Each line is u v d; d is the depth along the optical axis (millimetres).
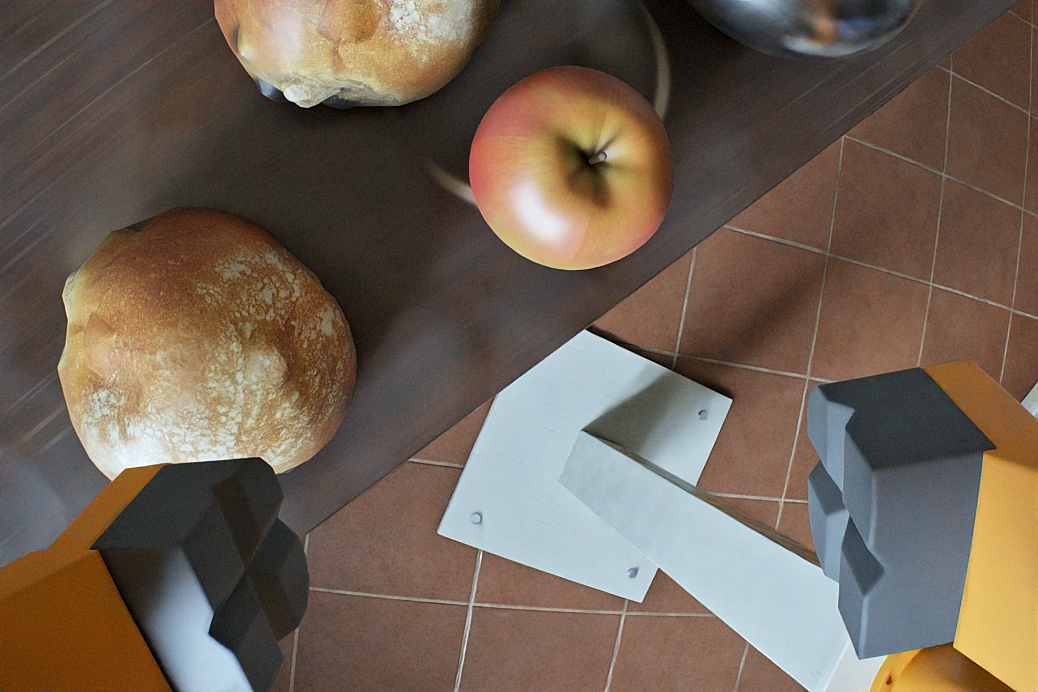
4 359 243
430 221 281
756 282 1405
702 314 1381
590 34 290
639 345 1355
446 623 1307
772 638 667
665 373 1358
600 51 292
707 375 1394
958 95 1512
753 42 263
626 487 1076
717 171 309
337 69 230
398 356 282
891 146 1467
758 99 311
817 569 654
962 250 1542
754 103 311
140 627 56
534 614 1348
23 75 236
